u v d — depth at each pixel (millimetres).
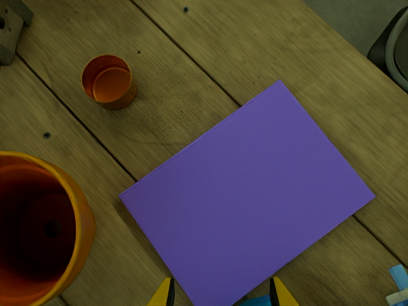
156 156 488
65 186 355
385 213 465
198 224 461
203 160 473
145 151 489
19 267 440
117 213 479
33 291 385
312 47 501
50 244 465
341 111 486
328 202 458
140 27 516
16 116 505
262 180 466
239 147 473
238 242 456
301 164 467
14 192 439
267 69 499
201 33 511
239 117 479
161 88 501
